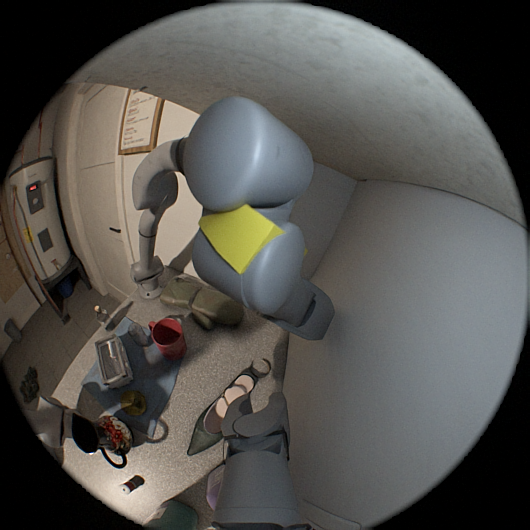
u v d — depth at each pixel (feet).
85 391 0.522
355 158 0.508
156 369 1.018
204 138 0.182
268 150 0.165
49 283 1.857
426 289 0.304
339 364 0.640
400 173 0.359
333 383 0.608
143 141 1.039
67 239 2.921
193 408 0.882
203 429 0.687
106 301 3.858
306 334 0.730
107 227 2.299
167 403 0.837
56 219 1.818
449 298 0.208
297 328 0.714
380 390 0.334
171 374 1.037
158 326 1.097
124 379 0.747
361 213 0.876
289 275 0.319
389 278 0.507
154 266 1.434
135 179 0.494
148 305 1.484
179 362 1.147
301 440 0.544
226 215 0.276
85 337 2.604
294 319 0.664
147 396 0.809
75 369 0.588
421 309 0.307
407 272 0.409
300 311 0.637
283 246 0.269
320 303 0.756
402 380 0.272
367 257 0.716
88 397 0.504
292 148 0.203
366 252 0.736
